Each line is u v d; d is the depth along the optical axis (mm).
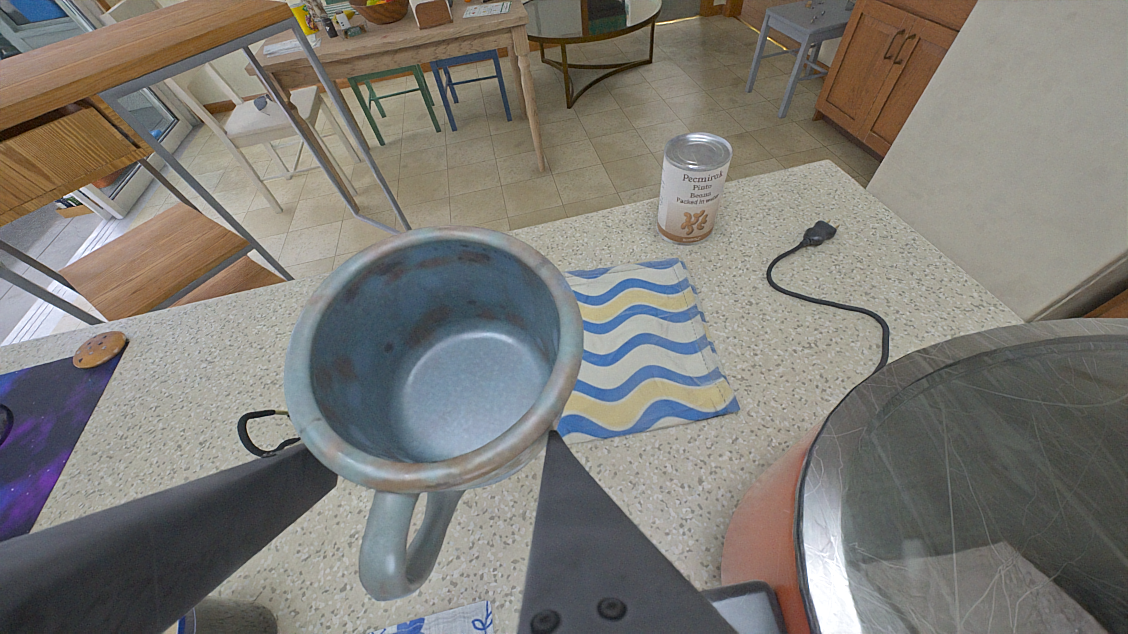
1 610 57
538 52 3381
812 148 2161
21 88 926
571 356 127
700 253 493
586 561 61
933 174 1387
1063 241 1092
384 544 108
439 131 2674
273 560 326
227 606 267
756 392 375
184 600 83
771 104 2488
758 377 385
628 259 499
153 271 1281
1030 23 1052
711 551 301
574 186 2154
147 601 76
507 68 3233
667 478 336
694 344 408
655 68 2969
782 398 369
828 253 473
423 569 131
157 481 378
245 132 1916
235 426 406
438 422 179
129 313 1171
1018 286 1220
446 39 1681
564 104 2752
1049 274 1139
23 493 382
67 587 64
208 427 408
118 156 1026
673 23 3498
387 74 2355
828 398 365
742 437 351
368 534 109
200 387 440
